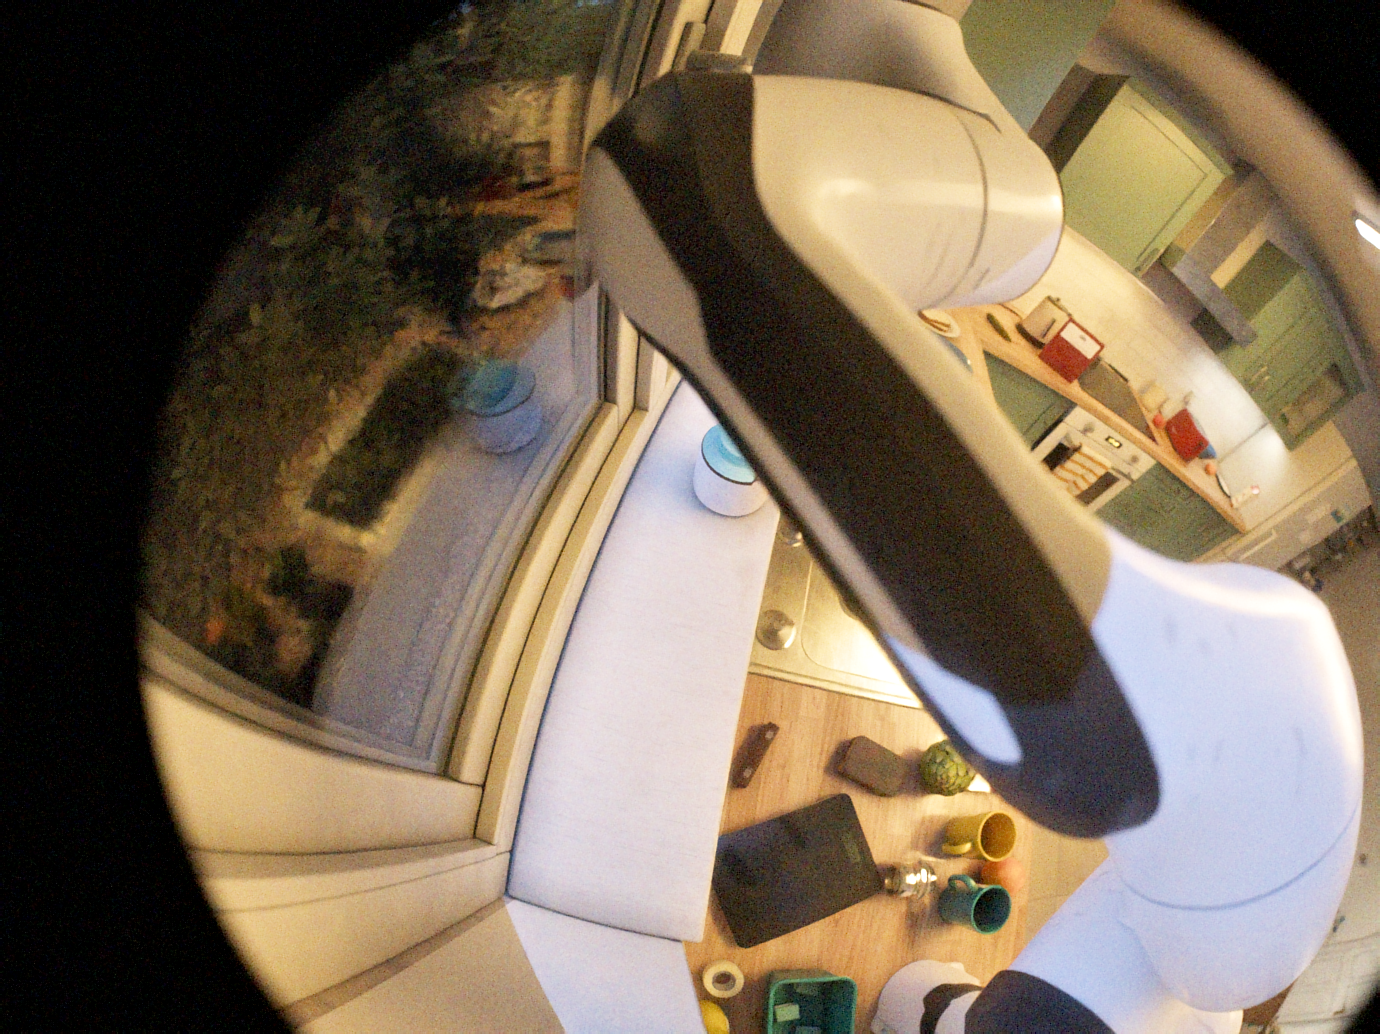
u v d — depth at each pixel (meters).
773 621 0.738
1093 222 1.182
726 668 0.487
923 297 0.139
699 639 0.491
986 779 0.101
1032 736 0.075
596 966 0.231
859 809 0.659
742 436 0.112
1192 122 0.719
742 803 0.609
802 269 0.073
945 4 0.297
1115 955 0.139
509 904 0.289
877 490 0.075
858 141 0.081
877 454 0.072
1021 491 0.072
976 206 0.105
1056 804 0.080
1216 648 0.067
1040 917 1.537
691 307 0.089
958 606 0.074
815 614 0.976
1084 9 0.246
